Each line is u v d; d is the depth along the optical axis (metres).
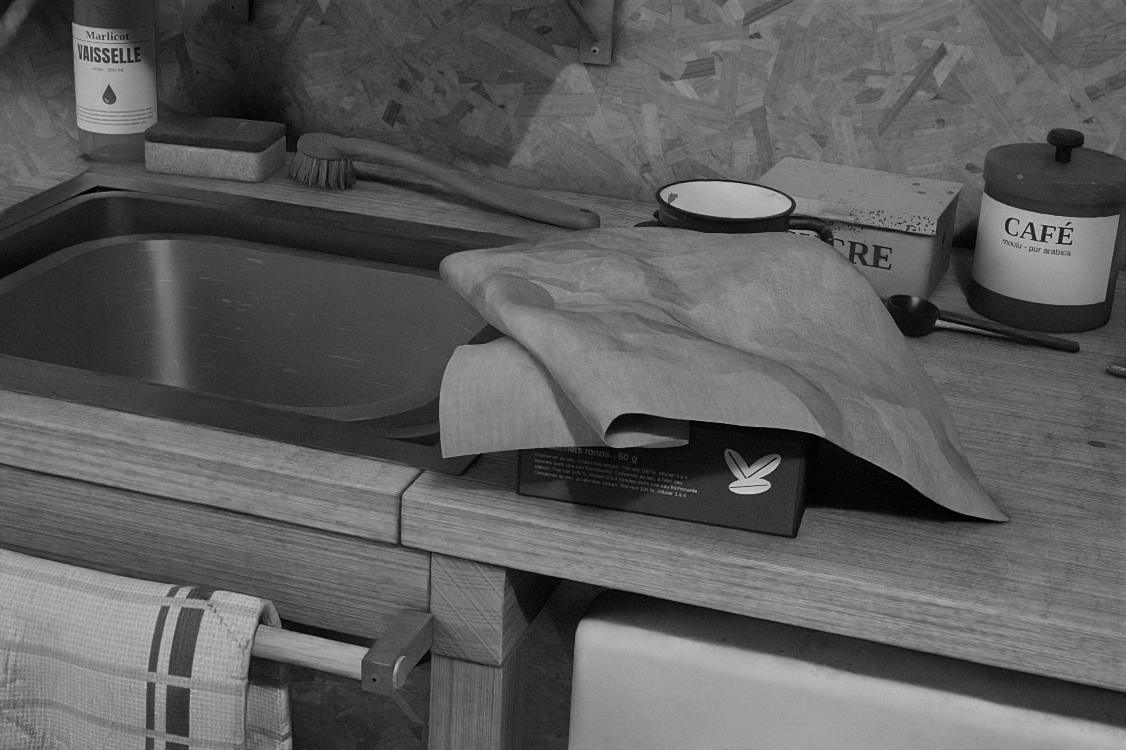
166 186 1.349
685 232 1.034
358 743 1.663
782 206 1.123
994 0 1.262
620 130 1.380
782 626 0.921
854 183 1.232
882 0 1.285
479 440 0.862
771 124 1.342
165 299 1.285
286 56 1.446
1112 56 1.250
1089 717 0.857
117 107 1.389
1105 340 1.154
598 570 0.875
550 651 1.563
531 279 0.942
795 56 1.318
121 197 1.325
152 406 0.973
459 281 0.999
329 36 1.428
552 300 0.923
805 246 0.956
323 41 1.431
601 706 0.925
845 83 1.314
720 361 0.849
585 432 0.851
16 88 1.535
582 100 1.381
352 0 1.412
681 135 1.366
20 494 0.977
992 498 0.925
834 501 0.912
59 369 1.015
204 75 1.475
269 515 0.924
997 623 0.819
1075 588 0.839
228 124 1.409
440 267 1.030
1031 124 1.283
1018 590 0.835
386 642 0.890
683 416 0.809
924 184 1.239
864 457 0.847
